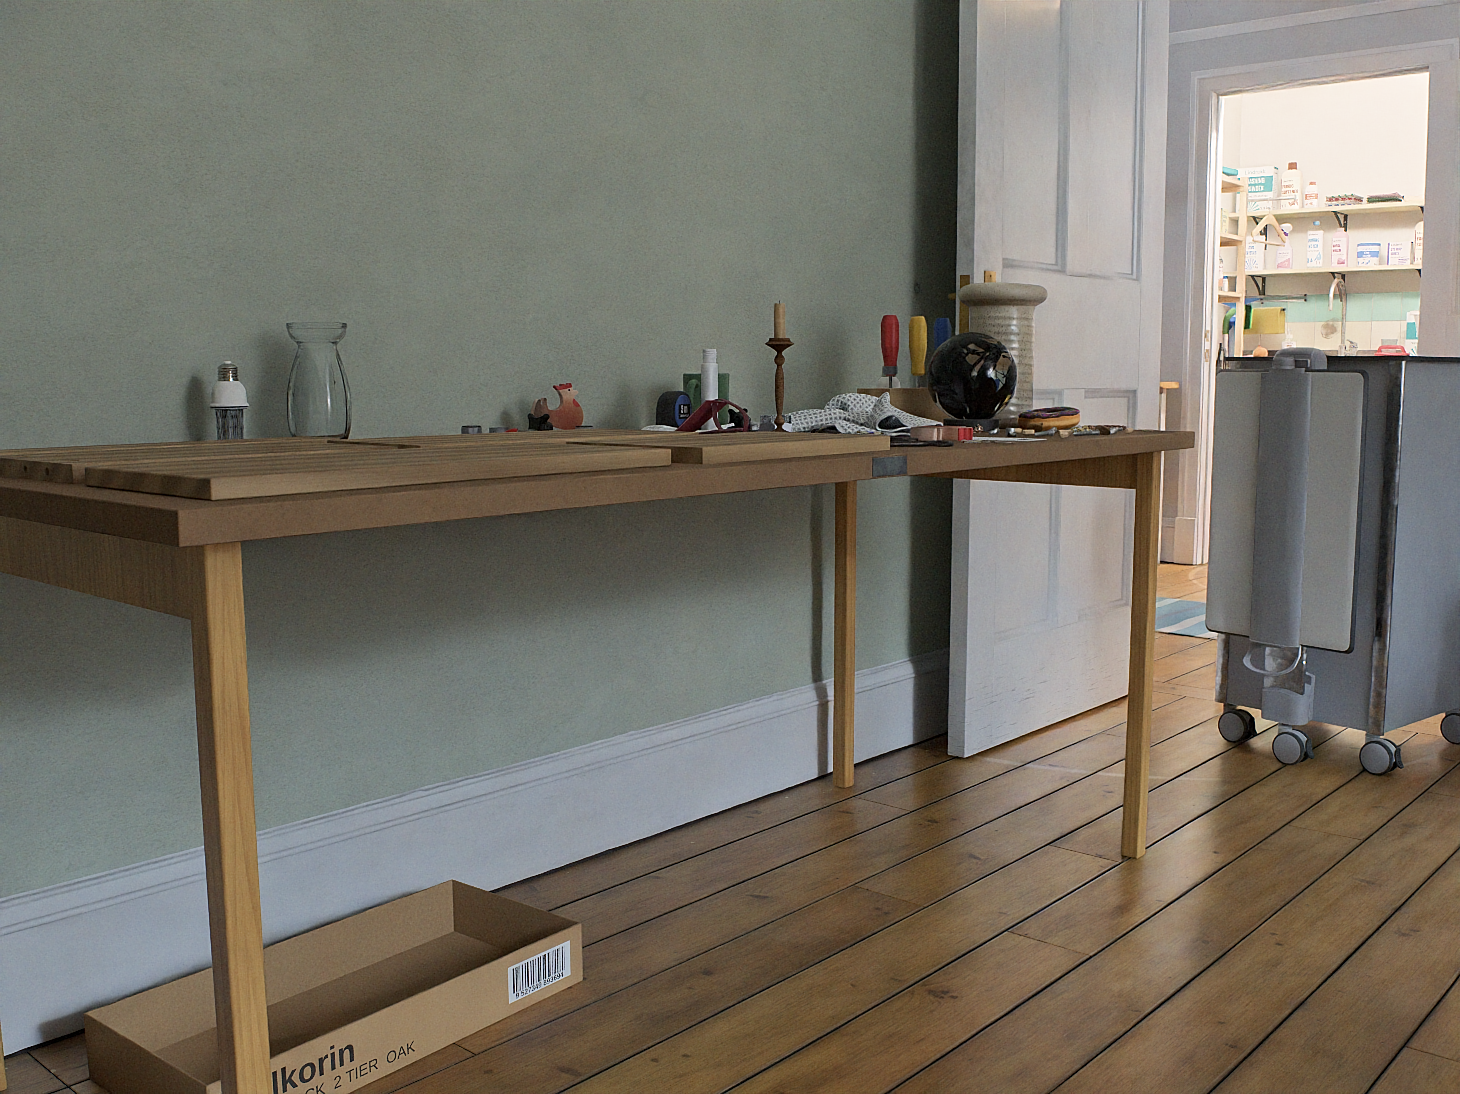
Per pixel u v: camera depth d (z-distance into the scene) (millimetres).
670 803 2537
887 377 2514
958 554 2951
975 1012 1812
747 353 2624
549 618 2309
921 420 2166
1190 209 5885
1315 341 7545
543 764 2306
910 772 2916
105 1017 1632
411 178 2032
